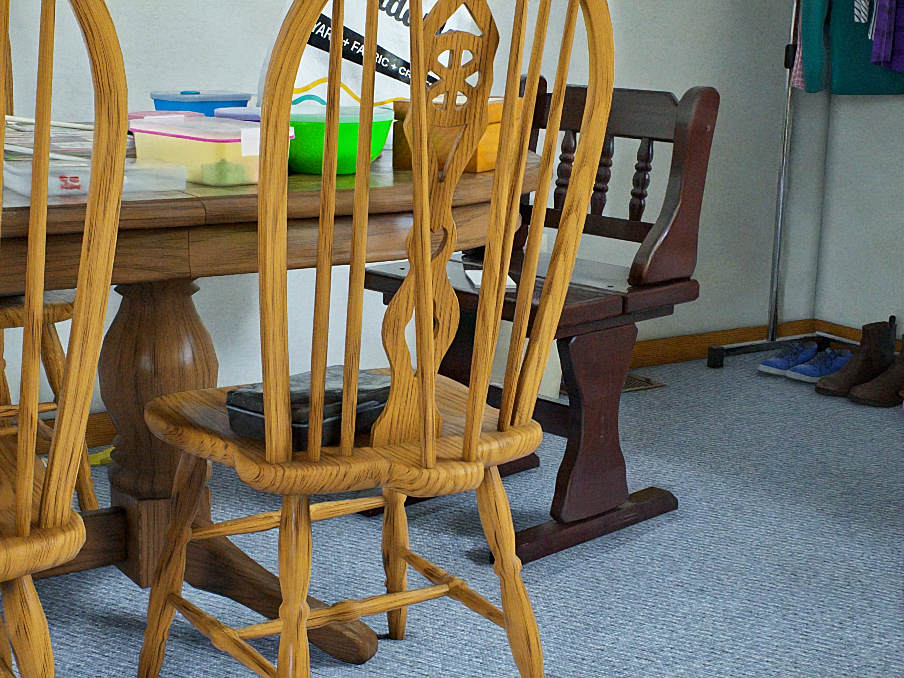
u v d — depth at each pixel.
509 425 1.991
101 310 1.531
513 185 1.855
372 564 2.749
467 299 2.777
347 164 2.092
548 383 3.760
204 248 1.904
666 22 4.080
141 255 1.860
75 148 2.105
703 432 3.640
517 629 2.040
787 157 4.259
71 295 2.778
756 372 4.239
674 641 2.456
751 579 2.727
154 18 3.297
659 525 2.992
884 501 3.174
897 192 4.307
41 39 1.401
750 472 3.343
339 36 1.658
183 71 3.356
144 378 2.328
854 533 2.978
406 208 1.999
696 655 2.407
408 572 2.716
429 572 2.256
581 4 1.826
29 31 3.155
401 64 2.488
